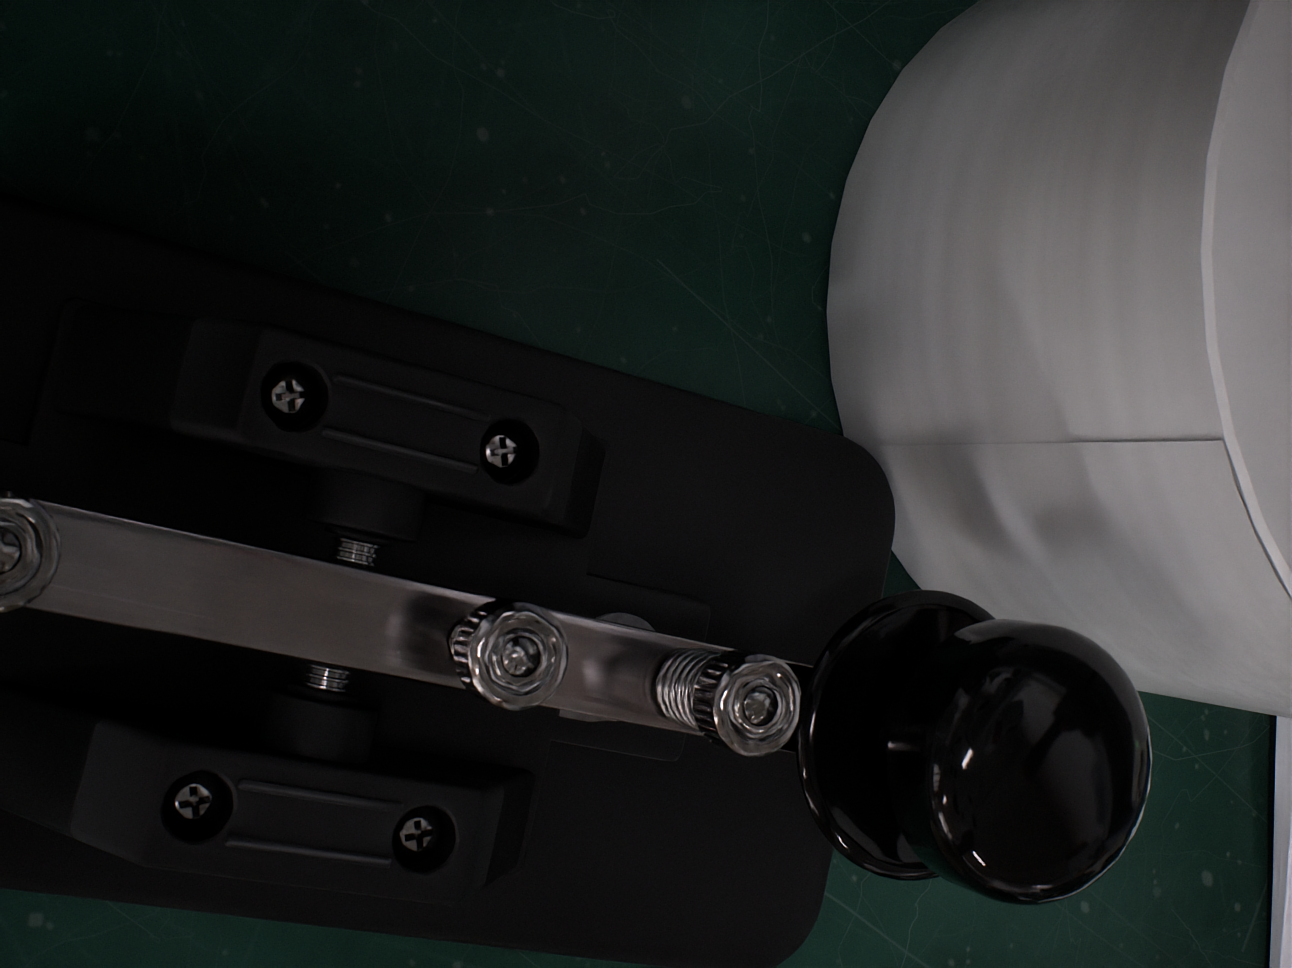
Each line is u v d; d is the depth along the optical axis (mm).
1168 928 216
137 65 159
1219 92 139
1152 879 215
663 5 184
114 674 146
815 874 181
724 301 188
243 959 163
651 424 172
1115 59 155
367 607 138
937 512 182
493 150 175
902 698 143
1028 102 165
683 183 185
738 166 188
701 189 186
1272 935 222
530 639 131
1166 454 146
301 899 156
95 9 158
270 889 155
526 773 160
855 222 189
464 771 149
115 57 158
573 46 180
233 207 163
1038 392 159
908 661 157
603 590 167
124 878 149
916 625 158
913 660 158
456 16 174
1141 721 143
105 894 148
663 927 173
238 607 134
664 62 184
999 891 139
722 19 188
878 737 156
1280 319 141
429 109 172
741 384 189
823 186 193
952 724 136
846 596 183
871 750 155
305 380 134
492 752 161
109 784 129
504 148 176
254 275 154
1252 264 140
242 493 151
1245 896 222
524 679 131
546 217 178
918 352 176
